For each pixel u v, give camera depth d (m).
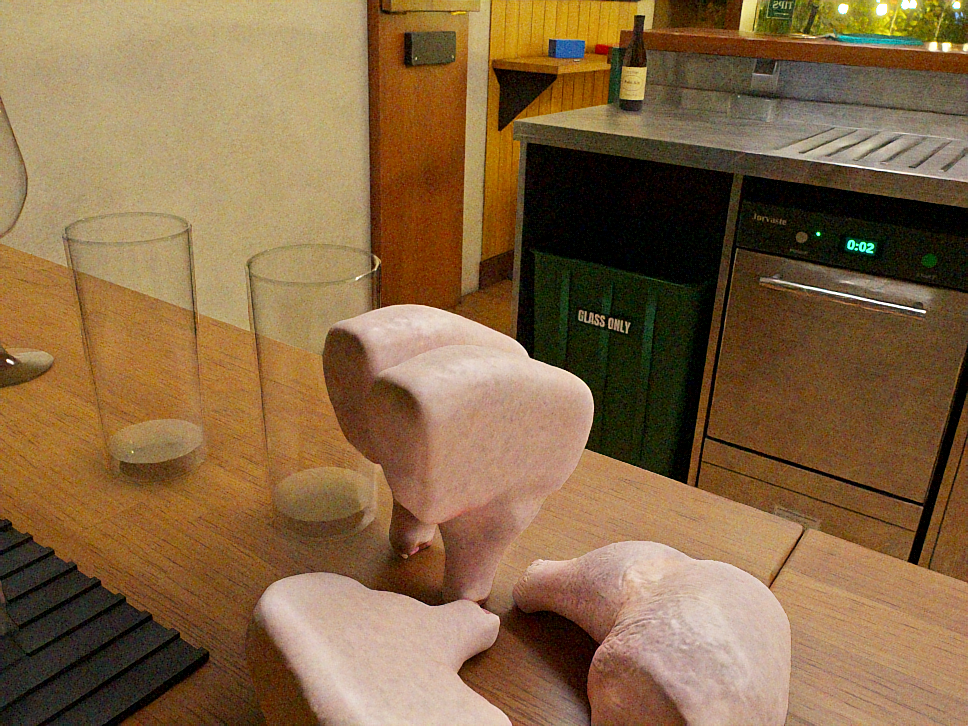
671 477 2.078
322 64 2.590
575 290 2.019
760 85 2.125
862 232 1.608
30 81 1.899
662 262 2.369
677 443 2.035
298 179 2.629
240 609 0.402
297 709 0.274
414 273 3.150
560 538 0.464
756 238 1.727
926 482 1.682
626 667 0.317
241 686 0.358
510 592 0.421
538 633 0.395
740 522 0.484
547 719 0.348
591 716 0.341
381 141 2.820
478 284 3.618
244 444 0.544
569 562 0.399
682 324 1.889
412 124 2.927
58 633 0.377
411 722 0.274
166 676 0.356
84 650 0.368
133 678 0.357
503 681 0.366
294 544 0.450
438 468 0.328
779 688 0.318
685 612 0.328
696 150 1.717
